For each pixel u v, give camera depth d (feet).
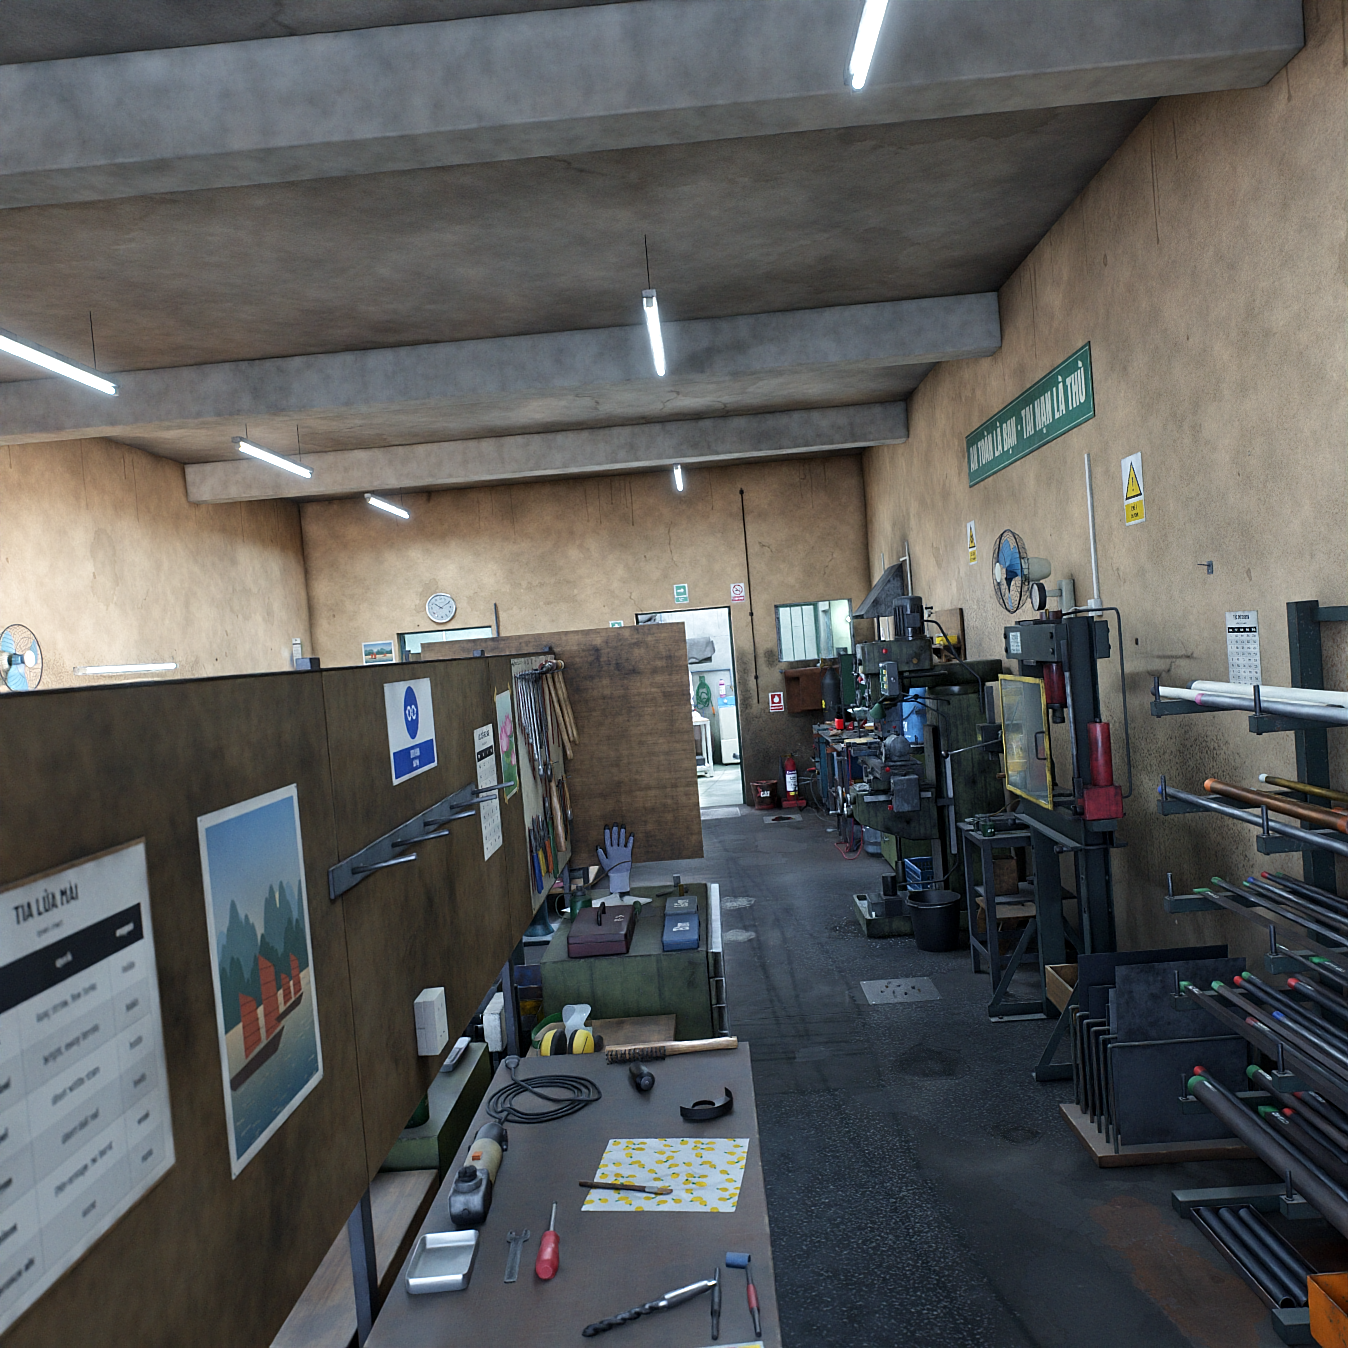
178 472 28.502
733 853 29.082
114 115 9.906
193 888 3.619
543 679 11.609
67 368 15.896
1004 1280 9.450
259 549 33.364
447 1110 7.191
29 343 14.823
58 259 14.509
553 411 26.139
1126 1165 11.198
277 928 4.257
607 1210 5.742
